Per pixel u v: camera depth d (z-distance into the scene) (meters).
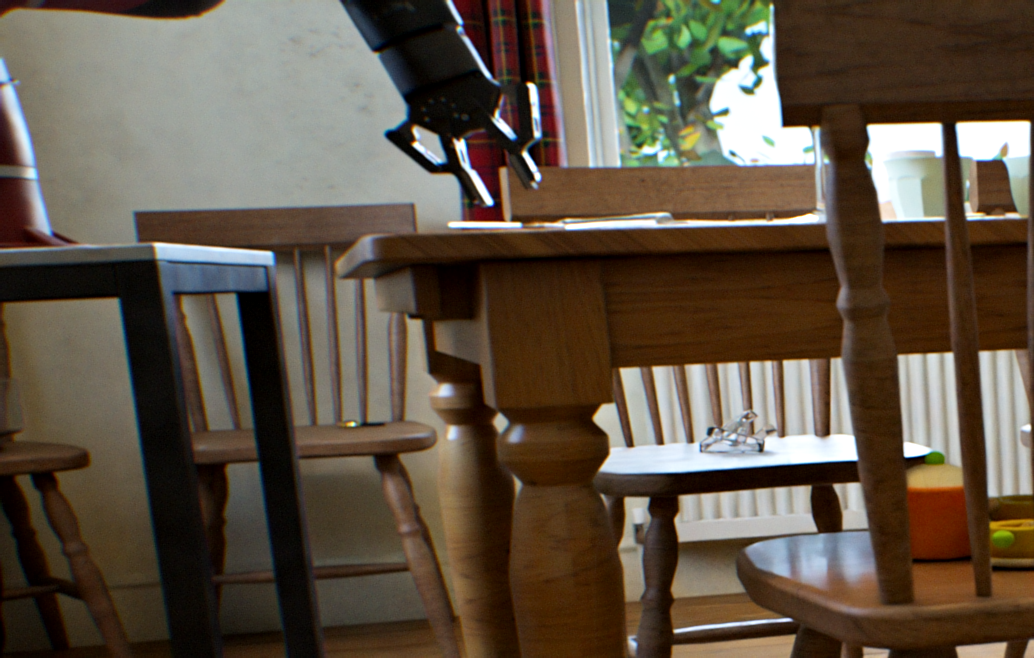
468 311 1.596
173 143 3.139
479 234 1.288
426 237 1.278
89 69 3.075
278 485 1.847
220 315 3.220
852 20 1.065
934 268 1.449
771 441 2.518
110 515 3.232
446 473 2.106
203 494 2.849
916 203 1.849
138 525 3.250
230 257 1.661
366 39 1.572
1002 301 1.471
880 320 1.131
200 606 1.499
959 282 1.137
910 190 1.847
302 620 1.880
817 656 1.528
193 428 3.245
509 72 3.123
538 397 1.366
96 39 3.068
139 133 3.119
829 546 1.491
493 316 1.344
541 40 3.147
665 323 1.395
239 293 1.801
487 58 3.167
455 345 1.791
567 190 2.451
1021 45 1.080
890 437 1.161
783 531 3.514
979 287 1.463
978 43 1.075
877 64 1.072
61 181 3.098
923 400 3.546
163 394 1.459
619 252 1.321
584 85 3.327
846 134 1.076
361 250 1.306
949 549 1.387
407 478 3.201
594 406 1.397
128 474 3.228
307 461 3.316
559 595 1.404
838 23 1.065
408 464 3.371
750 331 1.415
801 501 3.514
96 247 1.427
